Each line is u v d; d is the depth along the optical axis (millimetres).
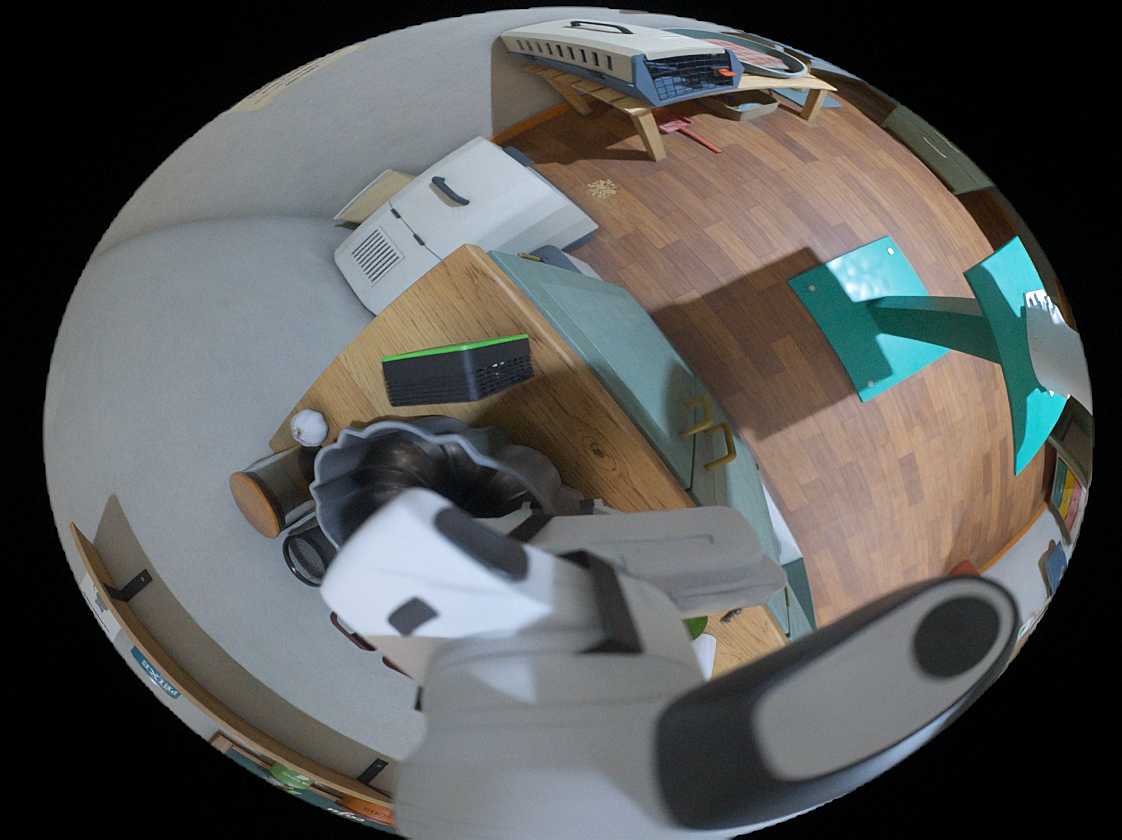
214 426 401
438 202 650
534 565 112
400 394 251
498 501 353
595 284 613
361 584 101
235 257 511
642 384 427
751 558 163
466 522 113
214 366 431
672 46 149
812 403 981
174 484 302
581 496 313
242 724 104
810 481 1064
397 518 98
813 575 1179
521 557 110
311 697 272
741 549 170
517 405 335
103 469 173
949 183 331
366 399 379
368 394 376
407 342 340
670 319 1010
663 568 163
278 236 645
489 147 568
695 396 732
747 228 839
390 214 684
